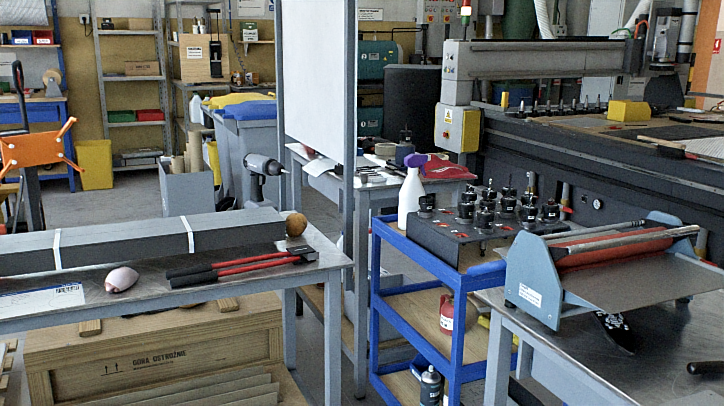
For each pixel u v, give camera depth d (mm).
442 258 1725
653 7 4598
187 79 5353
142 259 1734
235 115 3913
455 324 1634
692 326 1247
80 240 1614
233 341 2337
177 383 2097
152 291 1526
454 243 1656
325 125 2345
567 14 7481
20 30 5445
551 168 3723
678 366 1098
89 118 5982
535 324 1248
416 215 1872
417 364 2271
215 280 1596
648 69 4824
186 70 5329
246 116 3904
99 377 2163
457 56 4155
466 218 1792
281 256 1731
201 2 5369
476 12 7156
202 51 5341
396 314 1980
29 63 5619
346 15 1975
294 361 2307
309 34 2404
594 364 1101
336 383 1847
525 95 7260
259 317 2332
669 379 1056
